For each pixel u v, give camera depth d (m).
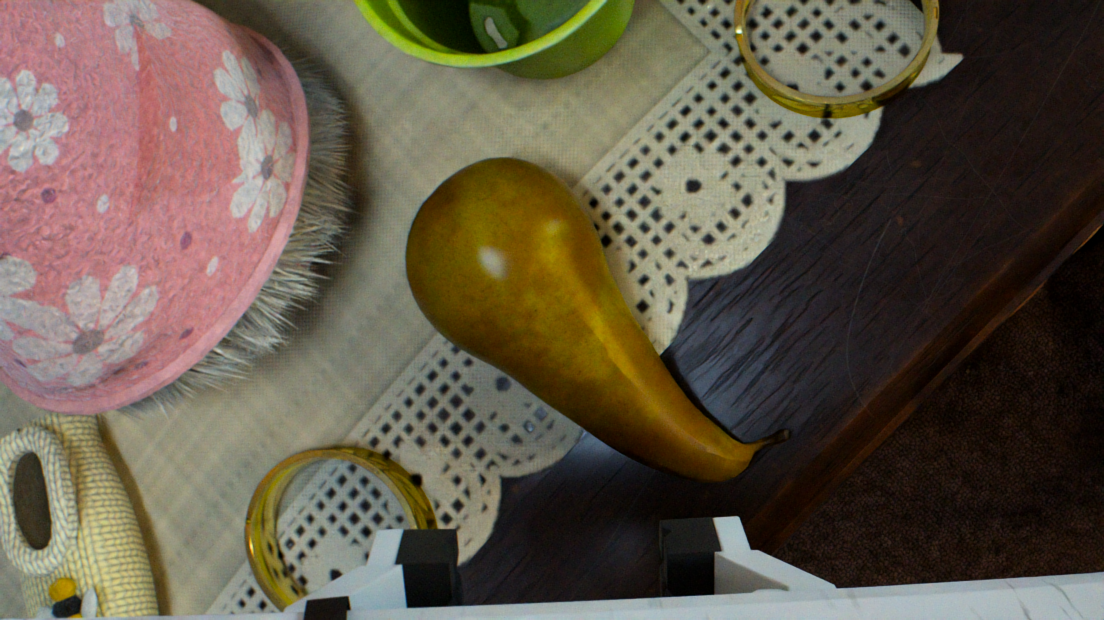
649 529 0.401
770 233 0.396
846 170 0.399
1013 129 0.404
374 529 0.389
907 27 0.396
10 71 0.201
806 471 0.407
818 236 0.400
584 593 0.400
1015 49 0.401
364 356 0.384
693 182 0.394
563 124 0.386
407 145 0.380
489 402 0.391
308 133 0.320
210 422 0.379
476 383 0.390
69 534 0.336
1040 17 0.401
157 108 0.251
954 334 0.411
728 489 0.403
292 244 0.325
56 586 0.331
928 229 0.403
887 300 0.404
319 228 0.335
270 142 0.303
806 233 0.399
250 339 0.322
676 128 0.390
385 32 0.297
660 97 0.389
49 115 0.216
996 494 1.203
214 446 0.380
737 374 0.400
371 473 0.388
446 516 0.393
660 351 0.396
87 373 0.267
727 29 0.390
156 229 0.264
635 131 0.389
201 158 0.273
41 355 0.256
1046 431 1.203
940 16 0.398
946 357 0.414
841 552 1.191
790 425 0.404
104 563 0.346
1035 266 0.415
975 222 0.405
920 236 0.403
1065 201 0.408
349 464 0.388
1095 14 0.403
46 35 0.210
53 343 0.253
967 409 1.193
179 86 0.264
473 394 0.390
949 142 0.402
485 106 0.382
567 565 0.399
